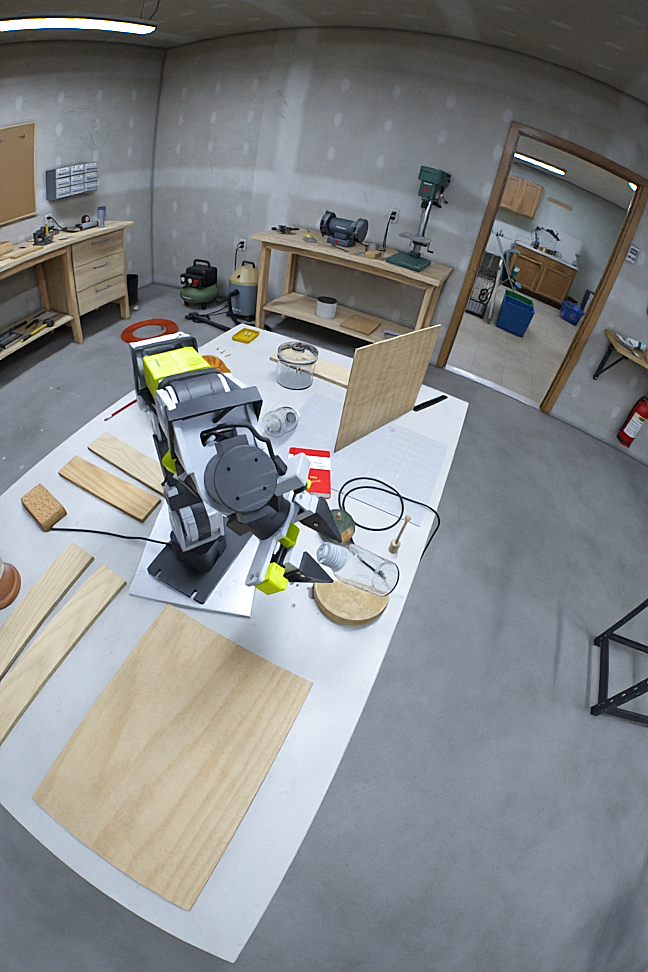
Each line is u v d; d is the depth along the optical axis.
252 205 2.815
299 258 3.021
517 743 1.216
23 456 1.736
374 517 0.844
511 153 1.887
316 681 0.579
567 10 0.619
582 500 2.319
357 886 0.800
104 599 0.582
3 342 2.048
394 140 2.119
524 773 1.127
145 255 3.390
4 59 0.719
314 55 1.756
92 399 2.166
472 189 2.181
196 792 0.410
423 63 1.621
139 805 0.373
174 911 0.274
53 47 0.970
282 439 0.964
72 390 2.198
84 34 1.024
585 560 1.948
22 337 2.143
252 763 0.460
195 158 2.622
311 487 0.846
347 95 1.957
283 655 0.600
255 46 1.757
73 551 0.628
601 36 0.709
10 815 0.648
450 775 1.116
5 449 1.738
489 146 1.919
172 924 0.256
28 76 1.021
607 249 5.469
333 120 2.131
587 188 4.713
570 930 0.603
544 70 1.354
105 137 2.076
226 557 0.690
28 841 0.611
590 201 5.041
